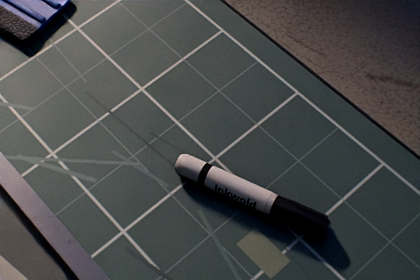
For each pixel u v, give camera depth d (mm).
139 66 693
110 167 634
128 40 711
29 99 679
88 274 582
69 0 734
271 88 671
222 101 666
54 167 637
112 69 692
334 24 1866
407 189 608
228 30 711
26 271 596
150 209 610
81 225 606
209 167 609
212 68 687
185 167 612
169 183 623
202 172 607
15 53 709
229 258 583
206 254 586
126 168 633
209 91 673
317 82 672
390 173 617
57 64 699
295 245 586
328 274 572
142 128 655
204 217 604
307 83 672
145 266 583
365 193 608
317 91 666
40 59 704
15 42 717
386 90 1747
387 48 1815
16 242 611
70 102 674
